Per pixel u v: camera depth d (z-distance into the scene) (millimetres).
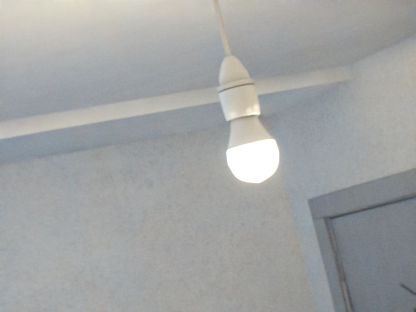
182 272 3437
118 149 3424
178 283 3425
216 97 3020
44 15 1825
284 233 3608
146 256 3398
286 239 3607
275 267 3572
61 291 3269
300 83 3138
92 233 3340
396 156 3101
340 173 3353
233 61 1418
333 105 3326
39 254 3262
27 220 3266
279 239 3596
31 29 1898
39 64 2196
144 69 2518
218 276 3484
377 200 3187
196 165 3523
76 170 3356
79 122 2845
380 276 3265
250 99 1406
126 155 3431
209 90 3016
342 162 3335
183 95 2981
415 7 2554
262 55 2706
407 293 3165
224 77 1414
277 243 3591
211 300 3460
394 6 2480
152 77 2646
